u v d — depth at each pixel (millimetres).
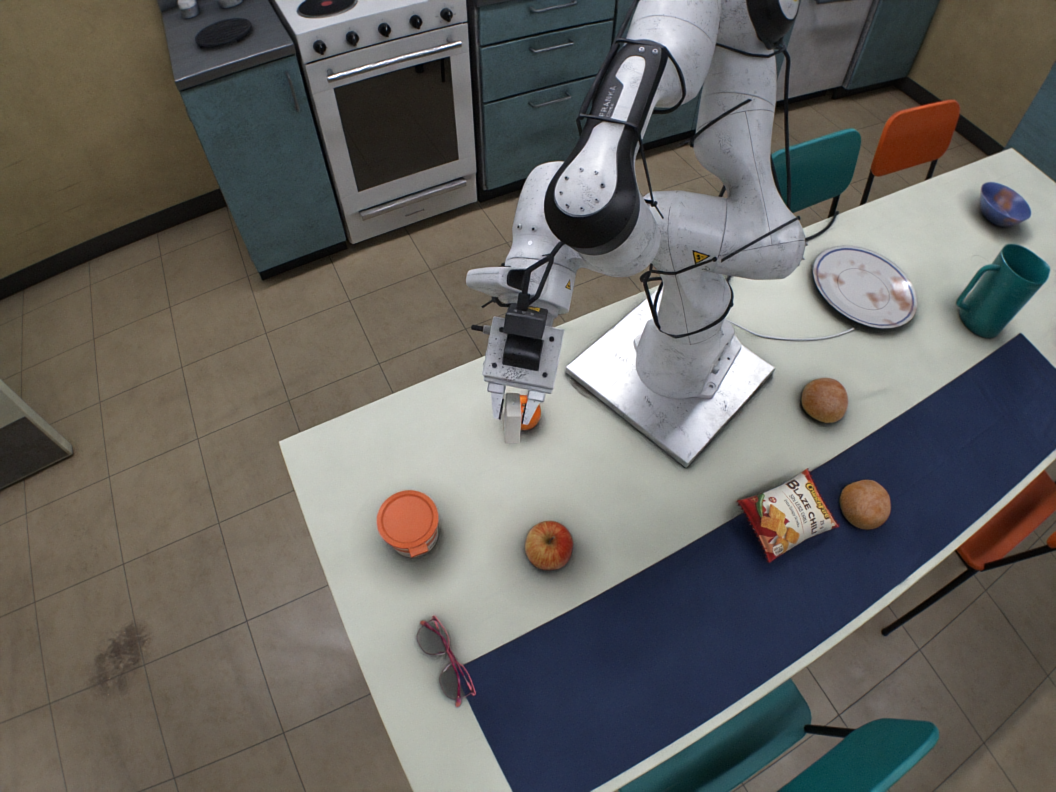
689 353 1029
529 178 736
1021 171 1603
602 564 967
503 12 1874
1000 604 1617
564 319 2219
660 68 626
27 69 1741
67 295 2309
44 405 2007
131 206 2348
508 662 882
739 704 844
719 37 772
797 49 2662
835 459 1067
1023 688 1471
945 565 1695
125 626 1592
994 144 2849
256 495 1833
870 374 1173
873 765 739
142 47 1910
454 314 2231
